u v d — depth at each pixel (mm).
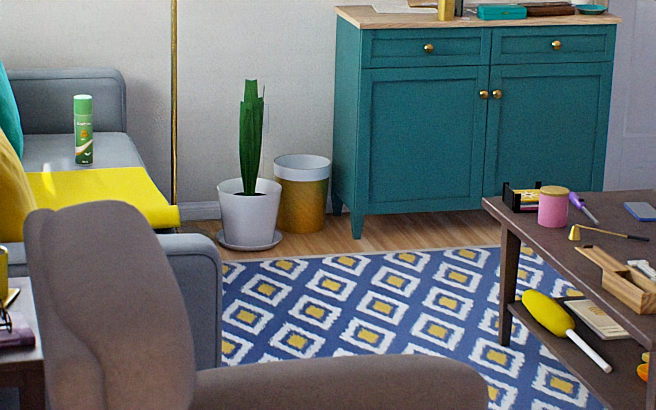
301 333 4415
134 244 2144
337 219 5501
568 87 5289
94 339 1898
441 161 5252
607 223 4084
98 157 4648
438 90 5171
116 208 2318
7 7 5065
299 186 5263
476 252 5166
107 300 1964
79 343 1896
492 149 5278
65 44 5150
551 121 5312
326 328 4458
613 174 5821
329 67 5408
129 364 1884
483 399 2698
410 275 4924
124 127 5072
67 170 4518
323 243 5232
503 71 5202
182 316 1972
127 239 2161
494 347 4350
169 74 5270
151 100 5282
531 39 5201
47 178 4359
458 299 4721
